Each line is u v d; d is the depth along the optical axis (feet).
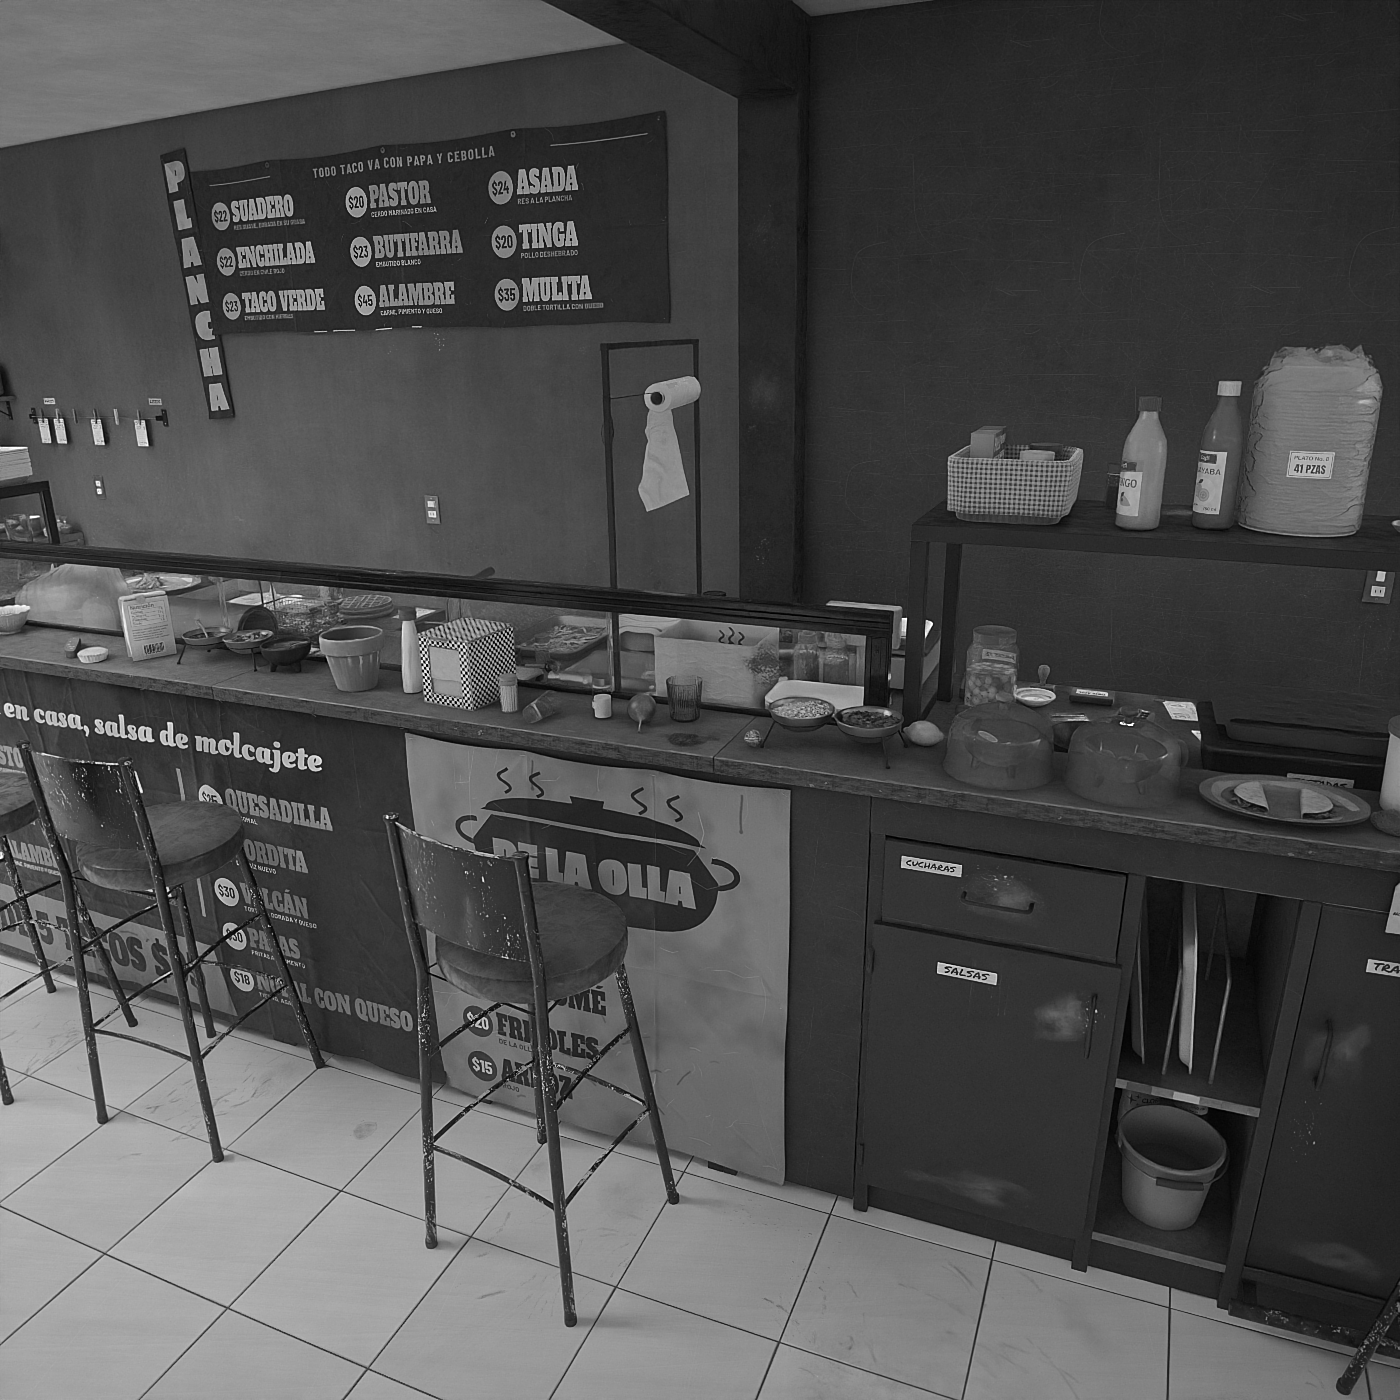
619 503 13.405
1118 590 11.063
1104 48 9.656
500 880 5.864
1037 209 10.322
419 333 13.975
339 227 14.013
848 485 12.020
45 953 10.437
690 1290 6.986
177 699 8.583
